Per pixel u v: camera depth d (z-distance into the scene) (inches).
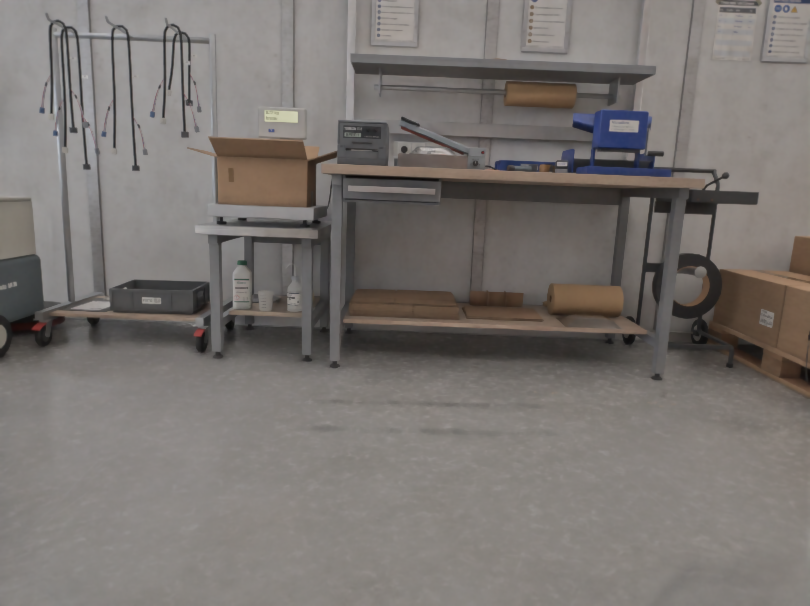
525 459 71.97
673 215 100.58
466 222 130.37
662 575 50.78
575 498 63.15
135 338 119.57
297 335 127.13
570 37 123.12
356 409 86.02
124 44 123.57
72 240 131.31
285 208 103.42
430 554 52.41
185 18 122.59
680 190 98.82
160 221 130.47
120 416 80.07
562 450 74.94
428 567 50.59
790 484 68.26
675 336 134.73
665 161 127.81
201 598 45.73
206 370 101.07
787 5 121.63
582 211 129.86
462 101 125.57
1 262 105.42
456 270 132.38
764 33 122.77
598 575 50.43
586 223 130.35
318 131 126.79
